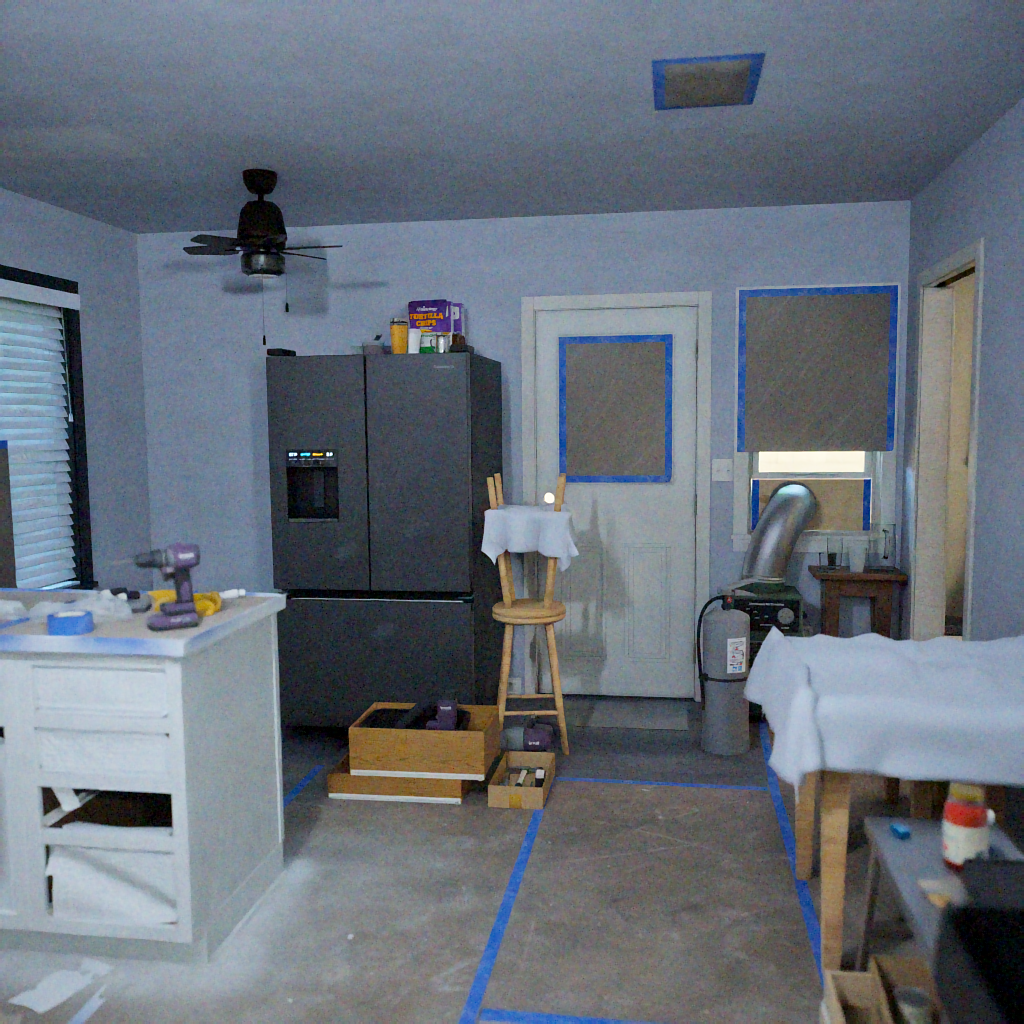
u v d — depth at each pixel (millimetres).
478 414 4514
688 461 5050
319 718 4519
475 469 4452
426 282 5171
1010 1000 1543
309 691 4514
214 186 4329
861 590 4769
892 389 4839
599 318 5050
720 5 2479
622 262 5002
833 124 3504
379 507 4375
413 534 4362
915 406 4575
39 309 4620
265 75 2946
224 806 2804
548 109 3299
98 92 3081
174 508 5521
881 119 3451
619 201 4716
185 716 2576
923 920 1892
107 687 2594
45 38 2645
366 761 3847
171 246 5372
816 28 2633
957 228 3970
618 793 3901
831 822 2556
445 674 4403
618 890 3101
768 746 4436
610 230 4996
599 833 3527
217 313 5369
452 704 3994
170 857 2618
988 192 3582
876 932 2349
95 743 2622
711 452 5025
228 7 2459
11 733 2645
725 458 5017
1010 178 3348
